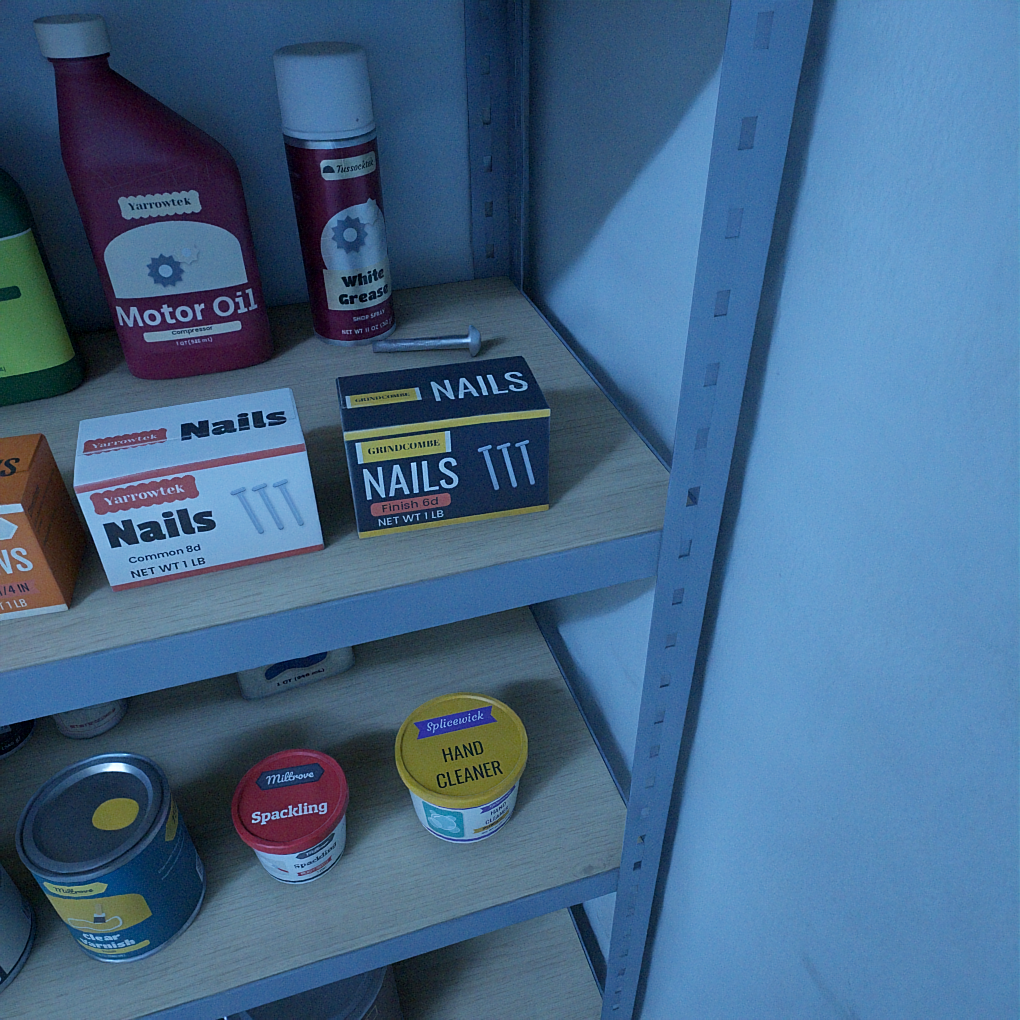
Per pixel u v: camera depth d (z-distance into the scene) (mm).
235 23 623
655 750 665
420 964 1018
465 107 705
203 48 626
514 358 502
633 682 749
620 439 564
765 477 475
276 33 634
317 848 673
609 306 638
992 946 371
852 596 419
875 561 397
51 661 416
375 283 655
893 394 364
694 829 678
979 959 381
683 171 496
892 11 324
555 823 741
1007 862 353
